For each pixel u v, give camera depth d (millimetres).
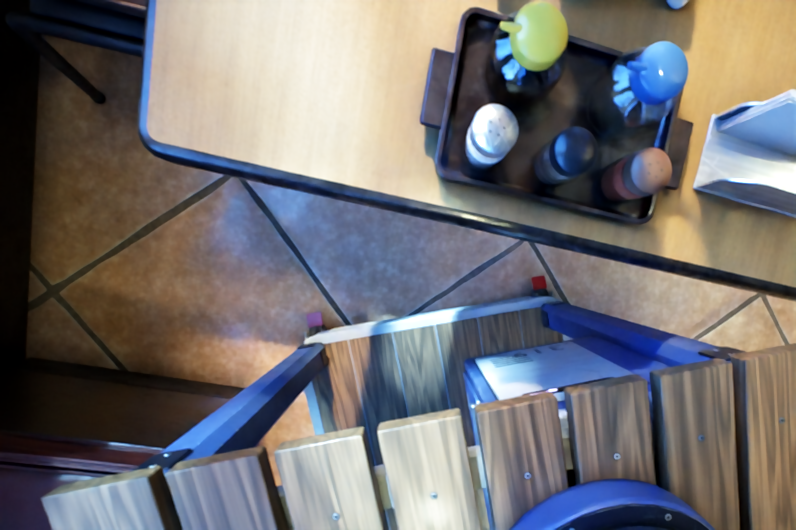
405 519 365
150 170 1016
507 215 452
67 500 323
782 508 421
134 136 1000
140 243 1039
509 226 455
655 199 455
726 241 493
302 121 409
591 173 453
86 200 1007
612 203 461
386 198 432
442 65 404
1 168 906
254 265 1085
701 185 466
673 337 566
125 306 1057
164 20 380
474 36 414
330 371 1000
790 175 488
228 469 337
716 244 492
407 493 362
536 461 374
